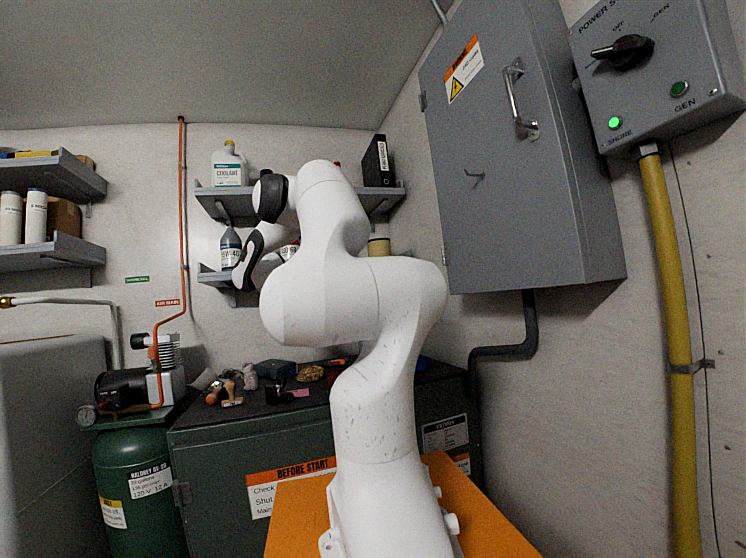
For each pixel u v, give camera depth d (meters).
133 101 1.061
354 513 0.280
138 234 1.177
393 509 0.274
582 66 0.422
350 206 0.398
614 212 0.470
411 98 1.166
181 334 1.198
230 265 1.049
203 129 1.297
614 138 0.396
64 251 0.862
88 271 1.091
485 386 0.879
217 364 1.231
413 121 1.172
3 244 0.796
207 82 1.050
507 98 0.532
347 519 0.282
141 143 1.206
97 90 0.953
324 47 0.970
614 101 0.385
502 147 0.564
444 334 1.095
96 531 0.798
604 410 0.516
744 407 0.314
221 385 0.860
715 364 0.344
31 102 0.916
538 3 0.477
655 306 0.424
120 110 1.092
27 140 1.046
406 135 1.246
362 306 0.307
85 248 0.984
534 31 0.459
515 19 0.477
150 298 1.172
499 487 0.828
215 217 1.268
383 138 1.269
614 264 0.455
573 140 0.453
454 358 1.040
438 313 0.362
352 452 0.307
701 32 0.275
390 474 0.298
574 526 0.571
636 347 0.457
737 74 0.281
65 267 1.065
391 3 0.816
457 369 0.930
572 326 0.583
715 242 0.338
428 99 0.809
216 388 0.848
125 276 1.147
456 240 0.754
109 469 0.723
